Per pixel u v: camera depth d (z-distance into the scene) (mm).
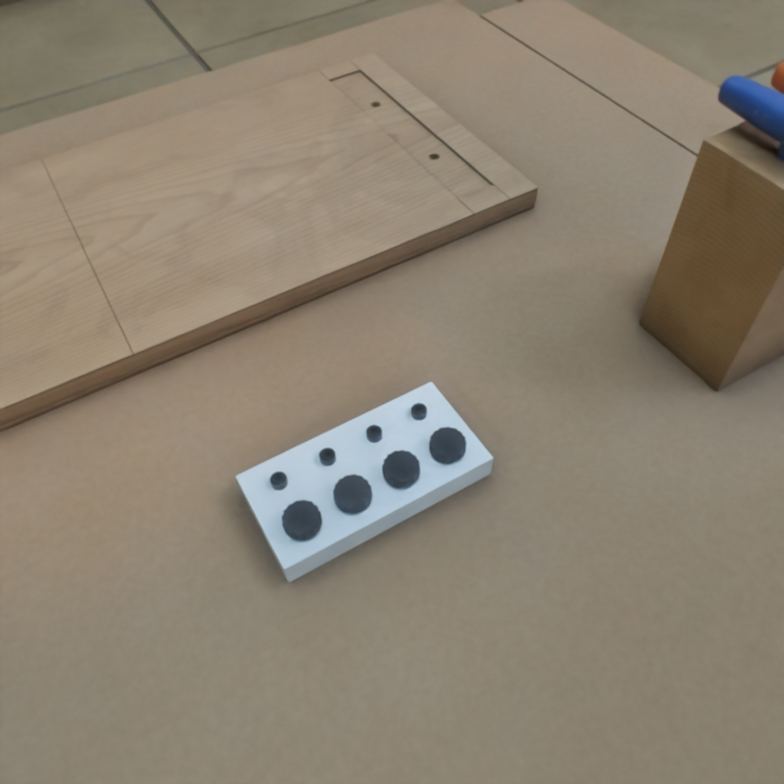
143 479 387
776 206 322
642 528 356
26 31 747
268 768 295
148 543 363
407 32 699
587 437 391
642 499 366
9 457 400
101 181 533
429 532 360
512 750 296
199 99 636
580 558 347
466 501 370
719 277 369
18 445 405
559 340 437
